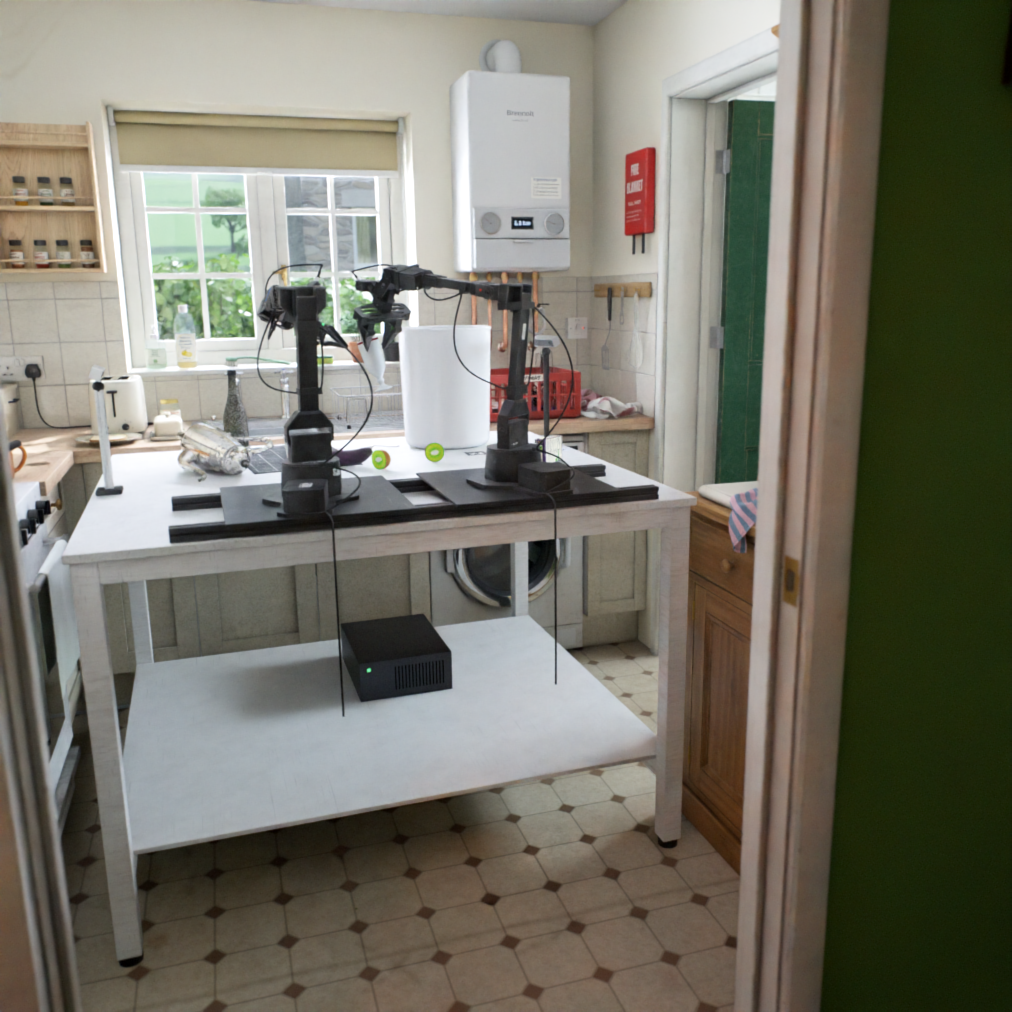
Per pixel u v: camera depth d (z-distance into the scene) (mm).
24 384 3328
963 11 1070
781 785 1241
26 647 947
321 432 1994
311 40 3384
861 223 1071
